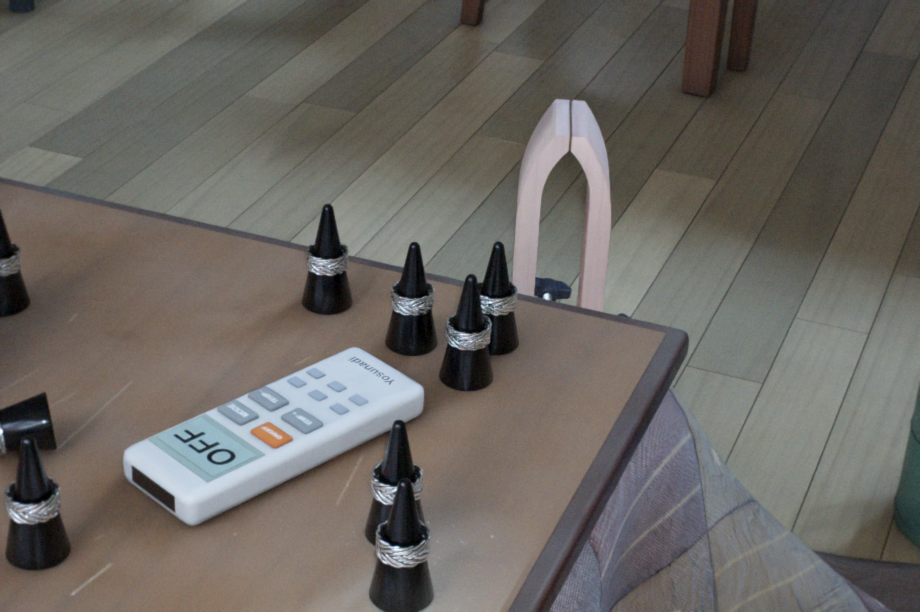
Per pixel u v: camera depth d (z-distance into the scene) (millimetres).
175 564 796
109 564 794
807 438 1600
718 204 2006
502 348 963
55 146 2060
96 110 2154
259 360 949
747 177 2071
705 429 1605
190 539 812
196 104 2183
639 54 2393
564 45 2409
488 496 852
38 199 1101
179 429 853
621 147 2129
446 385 934
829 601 1096
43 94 2189
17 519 779
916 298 1836
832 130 2201
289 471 849
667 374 962
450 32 2432
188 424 857
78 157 2038
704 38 2234
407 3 2523
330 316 993
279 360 950
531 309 1010
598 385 943
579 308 1014
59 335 962
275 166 2041
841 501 1518
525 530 830
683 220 1967
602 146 1411
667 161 2100
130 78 2244
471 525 831
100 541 808
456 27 2450
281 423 863
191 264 1038
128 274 1024
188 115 2153
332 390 891
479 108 2211
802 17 2545
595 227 1391
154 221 1083
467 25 2458
